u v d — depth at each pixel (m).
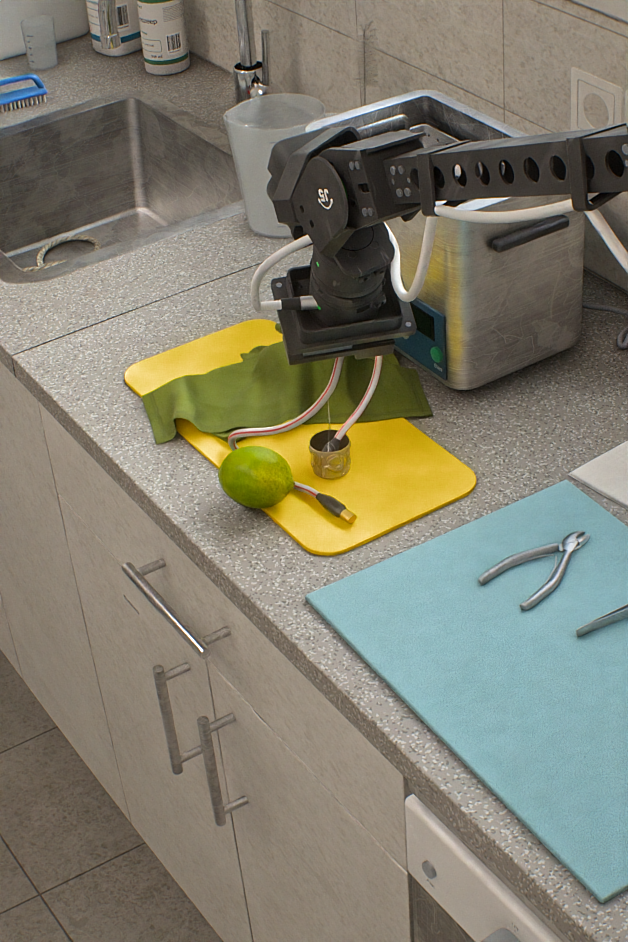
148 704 1.811
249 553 1.368
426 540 1.368
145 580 1.517
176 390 1.547
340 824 1.407
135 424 1.542
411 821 1.228
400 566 1.332
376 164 1.050
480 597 1.293
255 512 1.415
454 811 1.125
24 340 1.690
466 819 1.112
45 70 2.363
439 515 1.395
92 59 2.386
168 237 1.863
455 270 1.449
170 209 2.260
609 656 1.225
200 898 1.983
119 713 1.949
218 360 1.622
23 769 2.383
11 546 2.105
